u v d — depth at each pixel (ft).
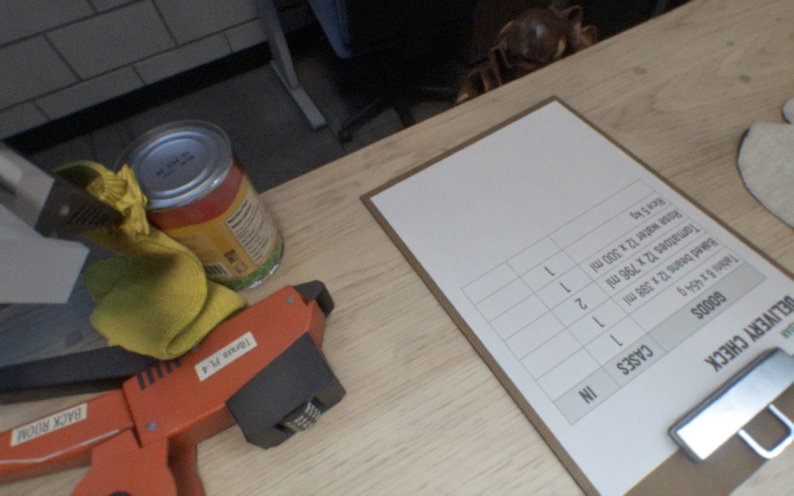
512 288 1.031
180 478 0.858
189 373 0.869
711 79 1.373
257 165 5.401
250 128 5.764
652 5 5.392
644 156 1.229
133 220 0.776
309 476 0.862
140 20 5.272
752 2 1.567
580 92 1.384
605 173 1.191
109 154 5.695
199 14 5.541
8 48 4.848
